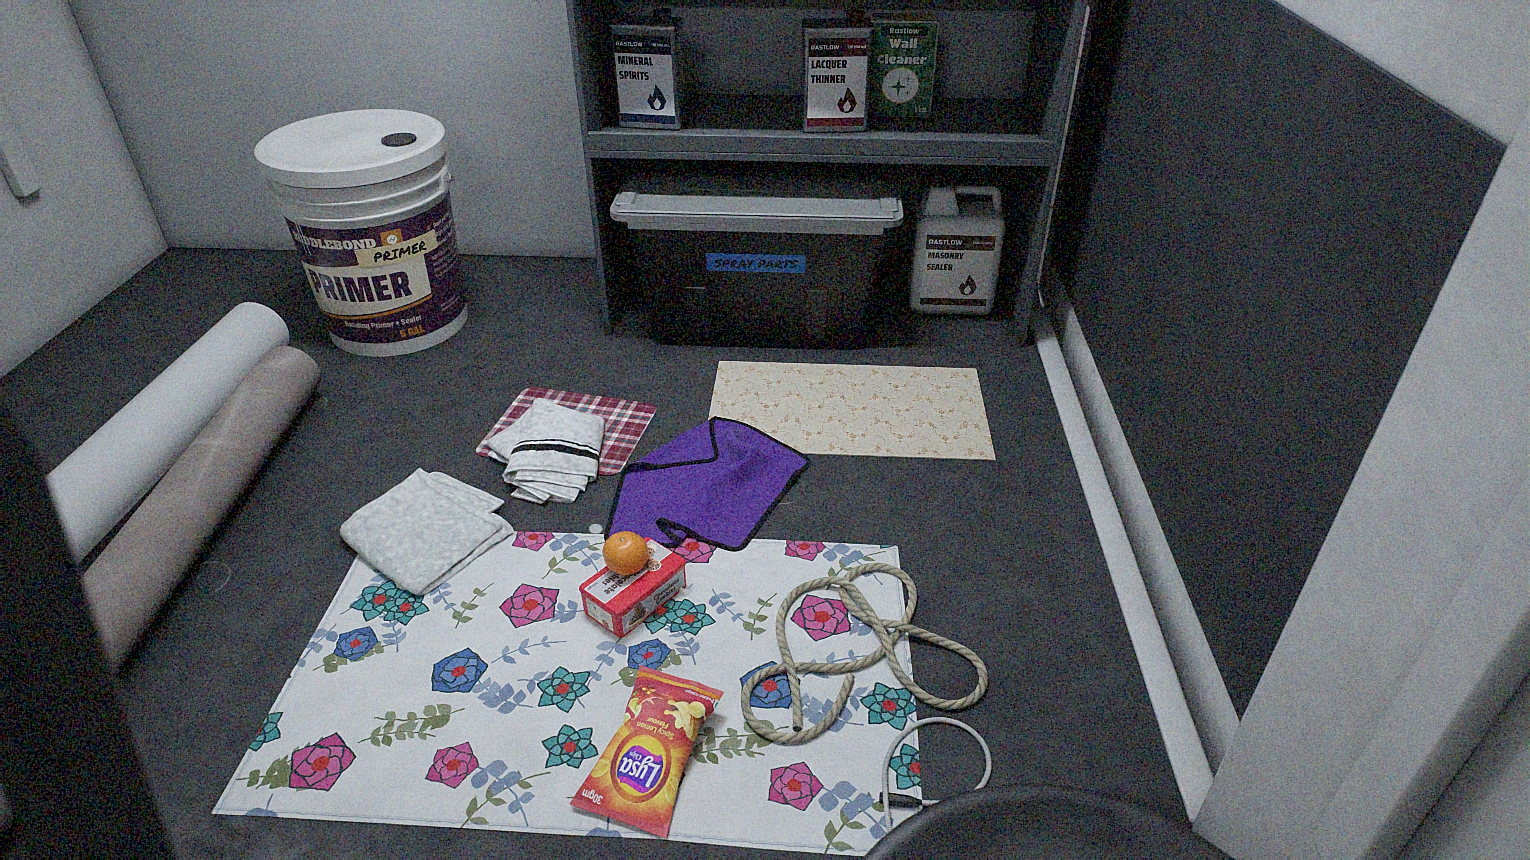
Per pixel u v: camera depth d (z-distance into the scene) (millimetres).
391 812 1041
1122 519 1469
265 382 1554
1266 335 1006
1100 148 1635
